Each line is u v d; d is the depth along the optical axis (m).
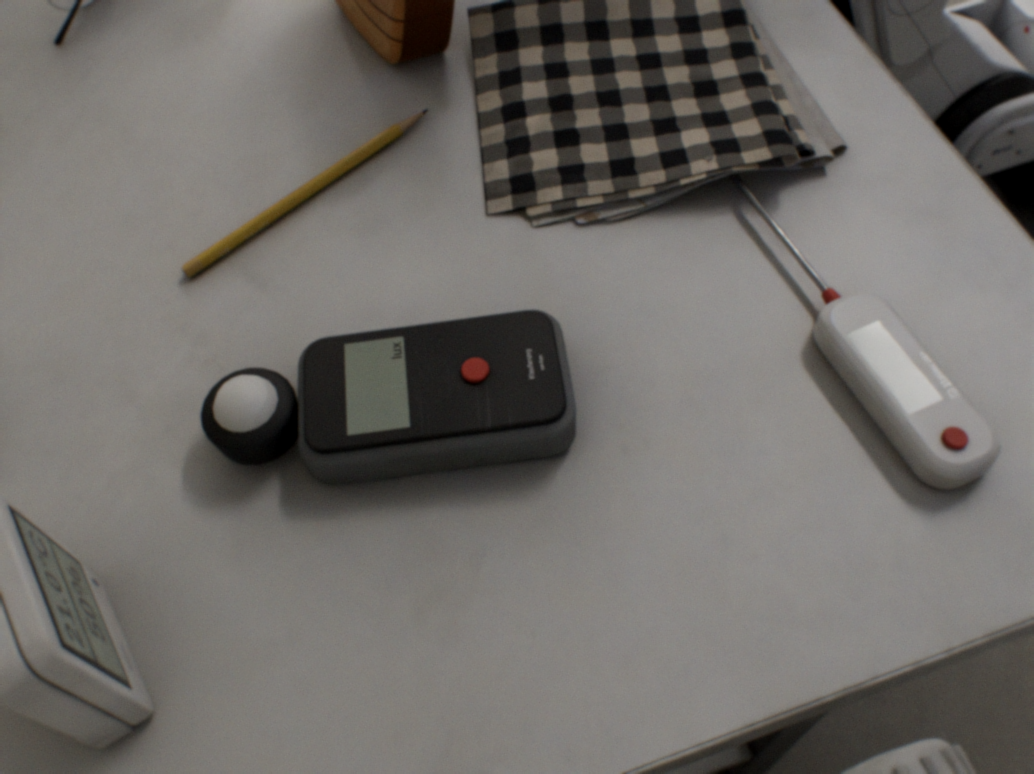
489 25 0.536
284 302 0.460
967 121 1.076
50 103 0.549
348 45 0.558
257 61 0.556
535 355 0.400
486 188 0.488
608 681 0.354
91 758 0.353
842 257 0.451
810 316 0.434
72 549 0.398
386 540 0.391
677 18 0.534
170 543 0.397
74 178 0.515
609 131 0.494
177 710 0.360
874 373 0.396
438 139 0.511
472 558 0.384
